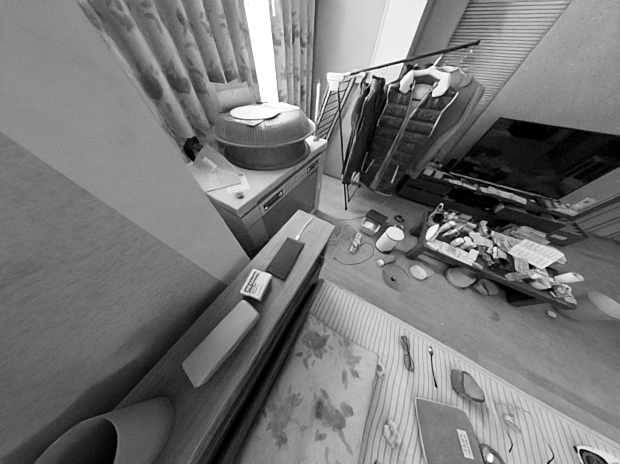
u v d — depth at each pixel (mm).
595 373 1033
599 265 1592
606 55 1082
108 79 158
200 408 273
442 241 1340
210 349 300
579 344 1139
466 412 559
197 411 270
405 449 502
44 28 123
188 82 840
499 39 1265
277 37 1195
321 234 540
